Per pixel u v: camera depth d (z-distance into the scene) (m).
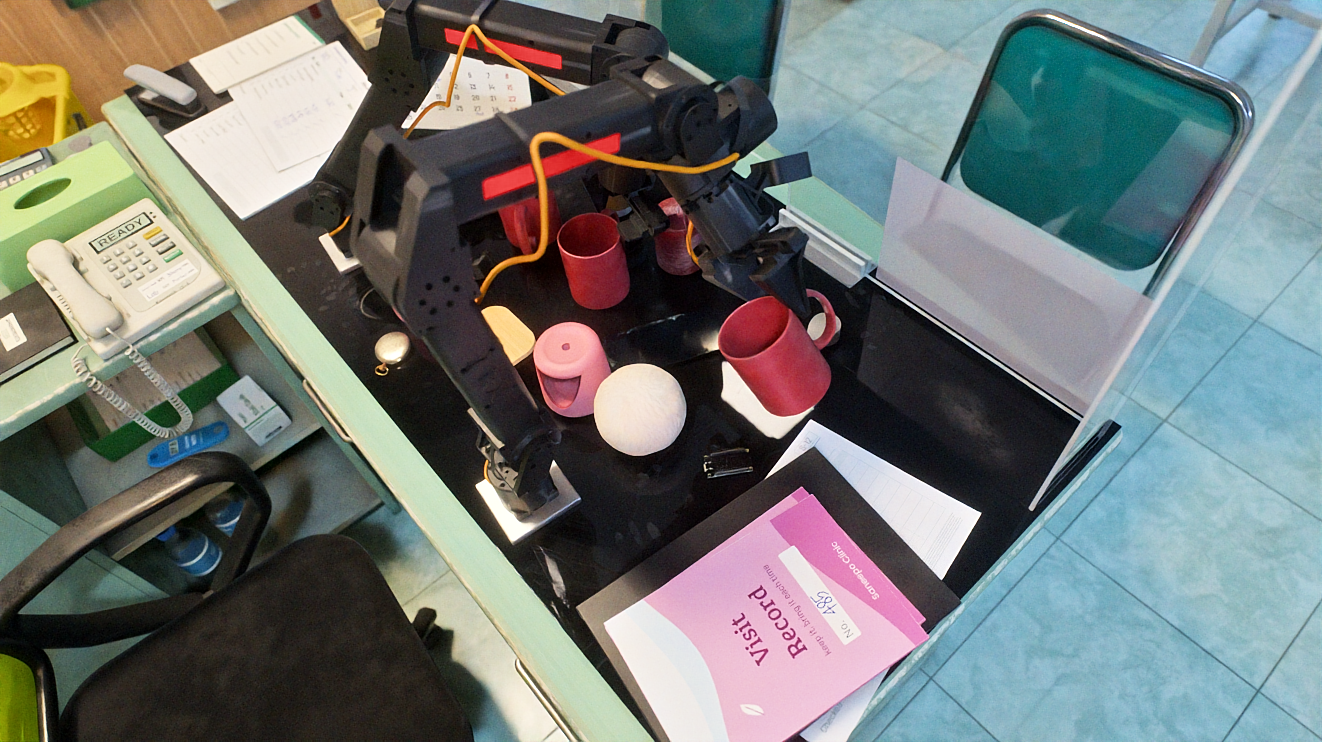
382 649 1.137
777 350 0.762
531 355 1.028
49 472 1.334
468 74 1.235
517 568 0.859
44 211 1.165
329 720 1.084
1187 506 1.640
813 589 0.802
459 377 0.676
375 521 1.750
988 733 1.420
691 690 0.754
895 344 0.998
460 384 0.688
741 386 0.977
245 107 1.383
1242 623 1.499
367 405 1.010
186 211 1.255
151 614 1.212
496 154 0.567
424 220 0.536
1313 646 1.467
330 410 1.020
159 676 1.135
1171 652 1.477
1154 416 1.767
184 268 1.151
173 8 2.408
